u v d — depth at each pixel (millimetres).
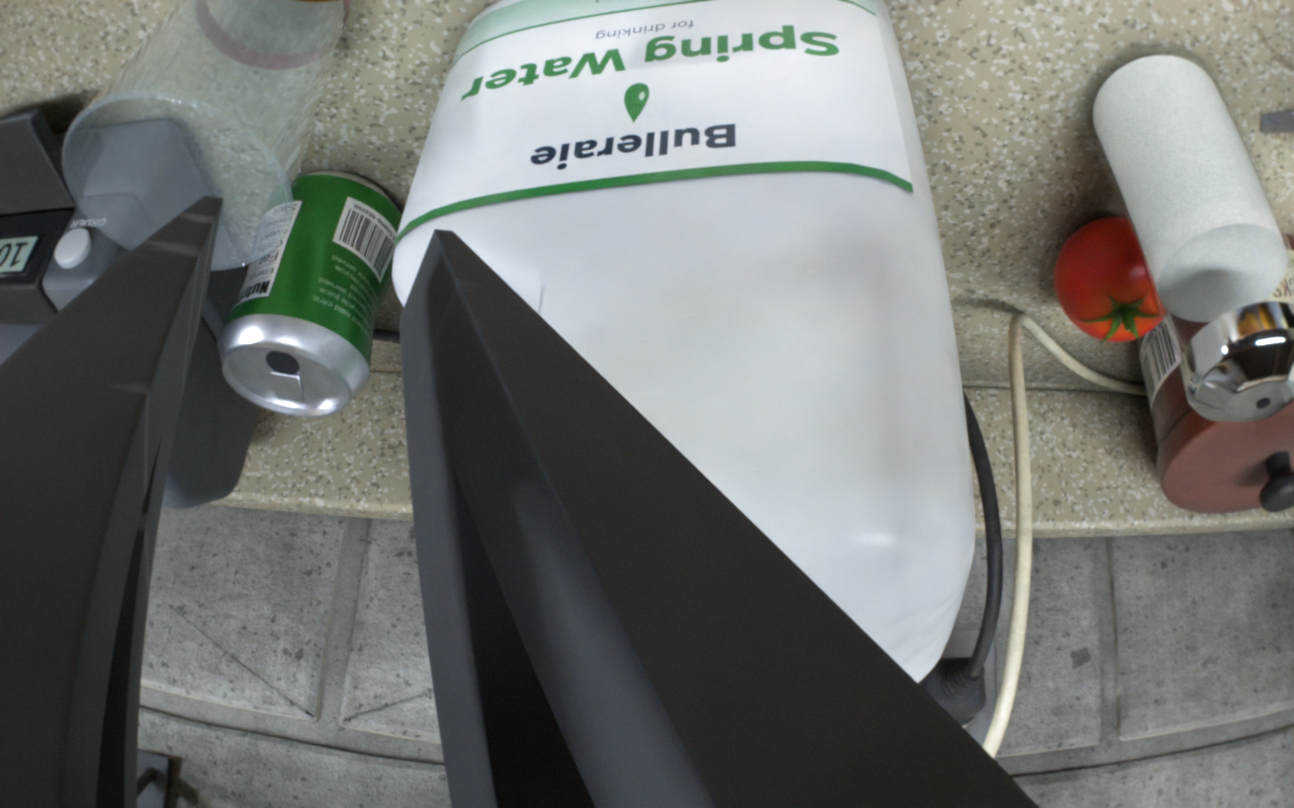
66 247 283
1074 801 380
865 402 175
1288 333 203
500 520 55
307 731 433
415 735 427
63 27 279
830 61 225
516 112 239
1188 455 345
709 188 208
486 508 57
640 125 224
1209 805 363
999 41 279
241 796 410
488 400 58
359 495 471
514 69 250
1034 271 389
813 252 194
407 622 456
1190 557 436
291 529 486
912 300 189
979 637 309
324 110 334
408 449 71
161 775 409
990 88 299
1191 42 255
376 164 362
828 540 166
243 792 411
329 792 411
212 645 454
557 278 206
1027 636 427
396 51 307
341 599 470
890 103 222
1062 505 439
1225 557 433
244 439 430
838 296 187
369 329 352
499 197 223
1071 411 466
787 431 174
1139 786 378
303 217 344
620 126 226
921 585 174
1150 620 422
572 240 210
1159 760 383
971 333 437
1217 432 325
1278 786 357
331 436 490
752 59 228
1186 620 418
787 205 201
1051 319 419
